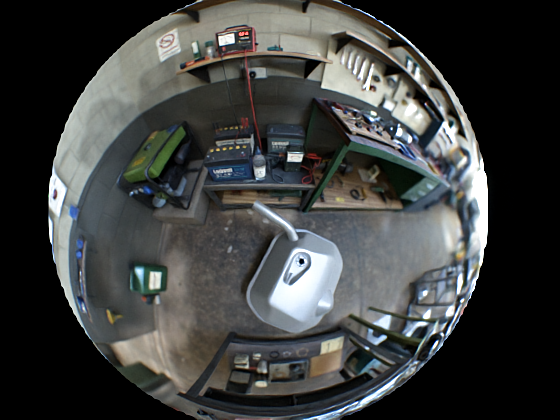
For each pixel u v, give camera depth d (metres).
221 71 0.493
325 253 0.743
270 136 0.824
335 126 0.508
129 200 0.690
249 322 0.797
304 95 0.691
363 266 0.974
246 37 0.203
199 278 0.955
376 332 0.419
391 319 0.624
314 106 0.733
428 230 1.053
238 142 0.868
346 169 1.160
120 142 0.470
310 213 1.239
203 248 1.083
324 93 0.645
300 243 0.776
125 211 0.645
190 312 0.795
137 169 0.528
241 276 0.982
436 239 0.945
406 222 1.154
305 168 0.885
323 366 0.438
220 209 1.265
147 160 0.550
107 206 0.445
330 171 0.648
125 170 0.544
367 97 0.548
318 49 0.319
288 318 0.566
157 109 0.619
